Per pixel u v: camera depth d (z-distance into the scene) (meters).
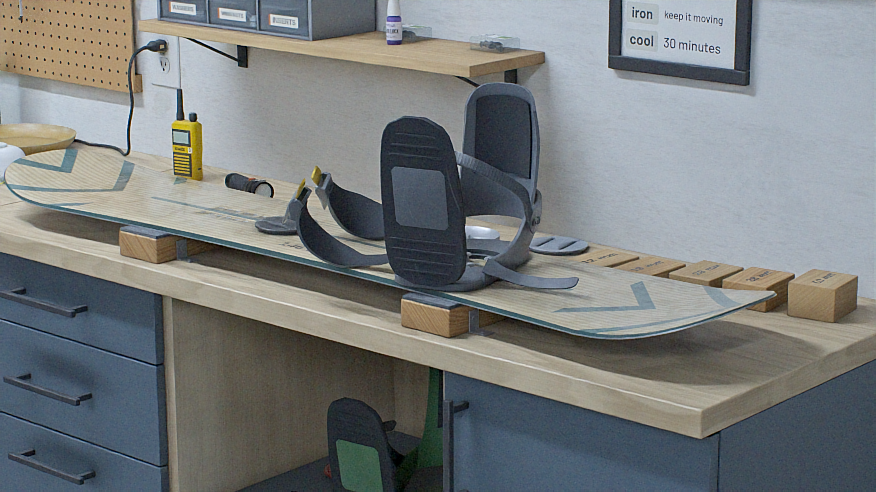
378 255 2.818
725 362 2.581
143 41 3.842
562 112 3.191
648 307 2.640
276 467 3.338
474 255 2.880
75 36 3.939
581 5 3.125
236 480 3.270
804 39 2.871
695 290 2.720
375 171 3.494
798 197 2.928
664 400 2.434
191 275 3.005
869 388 2.717
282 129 3.631
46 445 3.355
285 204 3.220
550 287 2.697
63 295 3.244
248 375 3.251
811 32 2.861
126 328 3.151
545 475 2.619
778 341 2.670
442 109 3.362
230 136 3.729
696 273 2.902
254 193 3.445
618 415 2.485
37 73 4.043
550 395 2.553
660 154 3.079
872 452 2.755
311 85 3.559
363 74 3.469
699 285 2.746
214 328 3.175
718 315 2.487
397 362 3.519
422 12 3.350
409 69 3.394
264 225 3.044
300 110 3.590
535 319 2.594
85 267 3.150
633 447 2.511
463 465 2.715
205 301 2.971
